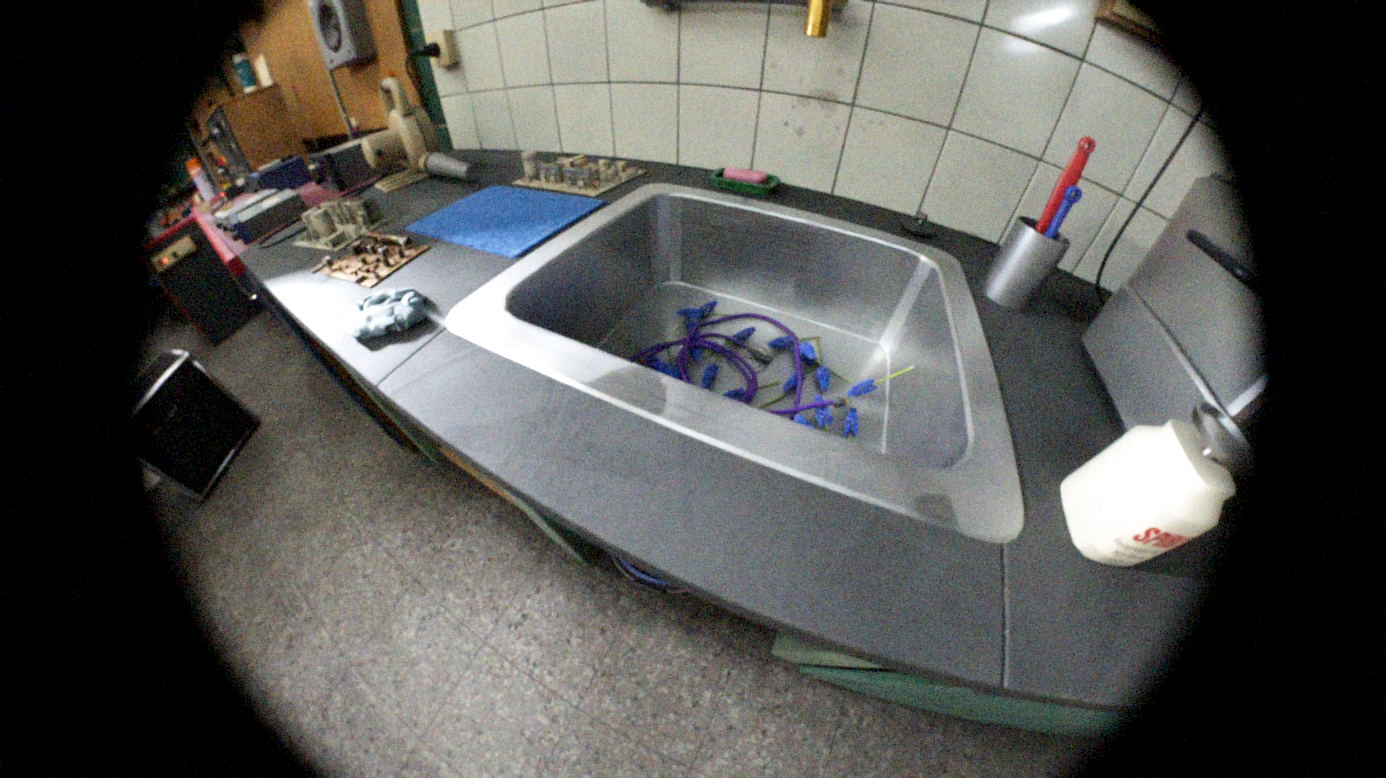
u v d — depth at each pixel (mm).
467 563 844
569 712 621
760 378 475
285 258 397
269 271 370
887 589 153
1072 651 115
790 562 164
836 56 414
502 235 402
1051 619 130
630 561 183
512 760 525
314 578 717
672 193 516
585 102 613
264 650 530
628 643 748
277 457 969
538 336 274
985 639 129
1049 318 338
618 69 545
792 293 550
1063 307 361
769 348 518
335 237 400
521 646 714
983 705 299
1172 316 173
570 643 735
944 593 149
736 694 671
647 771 543
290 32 690
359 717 506
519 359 257
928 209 501
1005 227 458
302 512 849
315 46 706
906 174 483
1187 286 160
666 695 666
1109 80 260
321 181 685
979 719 484
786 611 147
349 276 342
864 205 537
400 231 435
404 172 649
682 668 712
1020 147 377
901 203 516
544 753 548
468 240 395
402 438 1012
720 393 454
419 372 243
